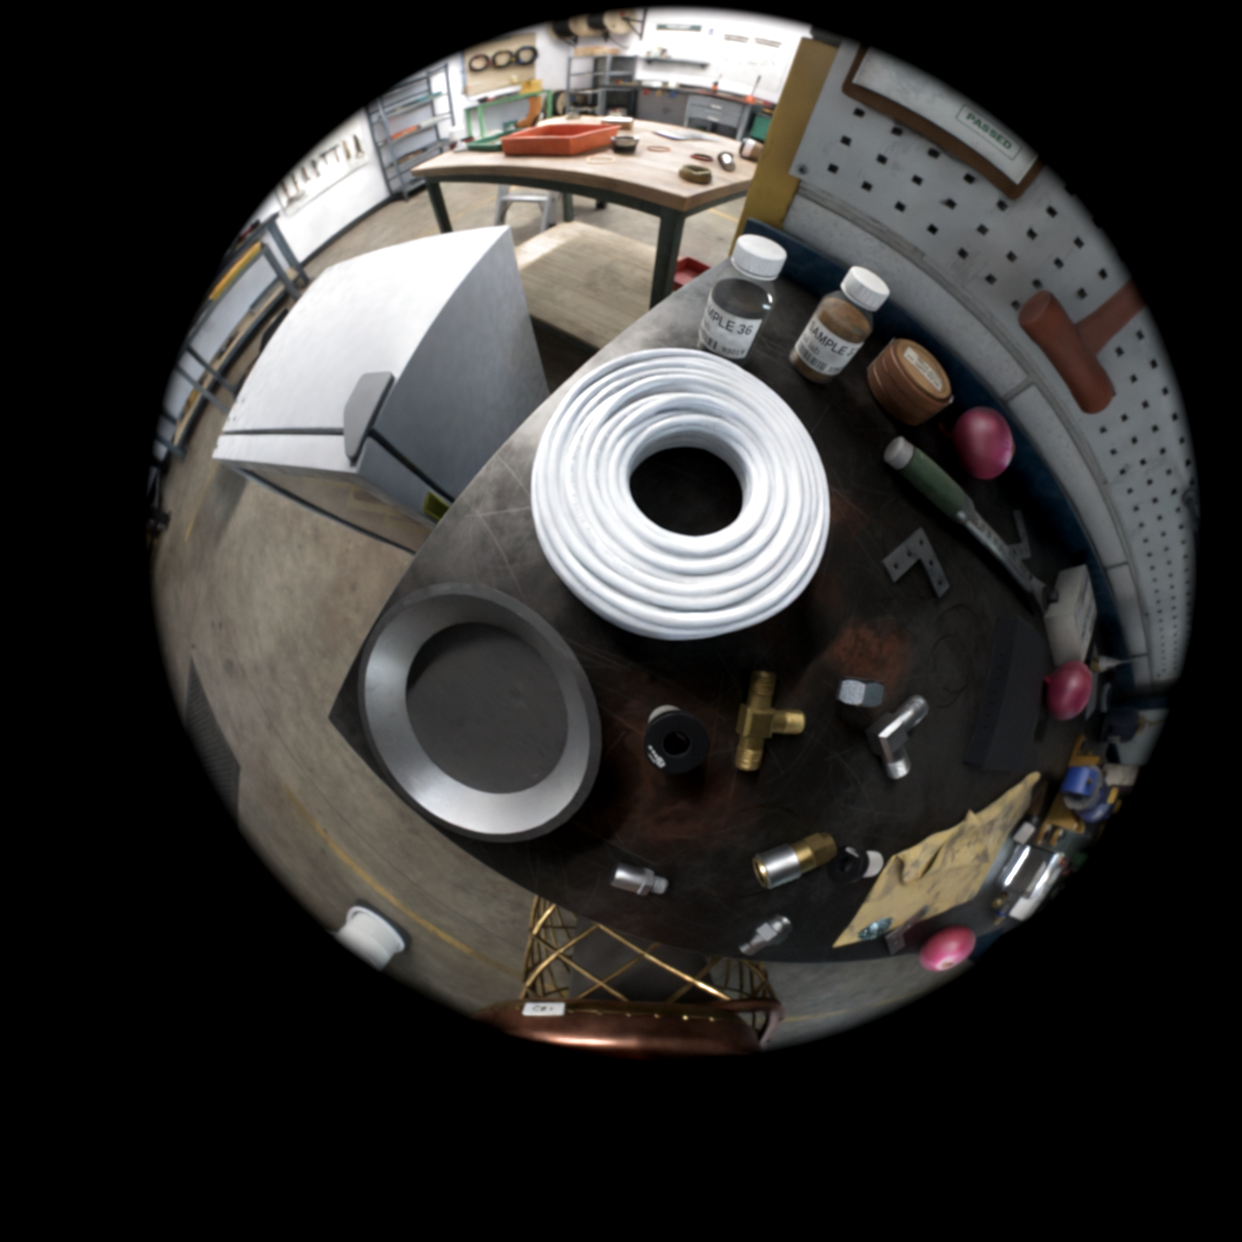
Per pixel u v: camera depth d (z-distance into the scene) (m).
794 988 0.603
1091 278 0.080
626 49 1.083
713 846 0.171
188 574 0.631
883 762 0.190
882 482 0.259
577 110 2.056
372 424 0.254
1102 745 0.230
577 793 0.140
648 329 0.266
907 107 0.071
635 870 0.151
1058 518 0.281
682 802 0.178
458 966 0.465
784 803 0.184
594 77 1.545
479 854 0.145
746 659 0.208
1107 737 0.214
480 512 0.209
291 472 0.251
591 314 1.086
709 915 0.151
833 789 0.190
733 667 0.206
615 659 0.198
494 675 0.173
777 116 0.159
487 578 0.199
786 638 0.215
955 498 0.236
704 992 0.226
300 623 0.847
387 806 0.734
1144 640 0.206
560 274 1.137
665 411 0.186
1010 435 0.219
